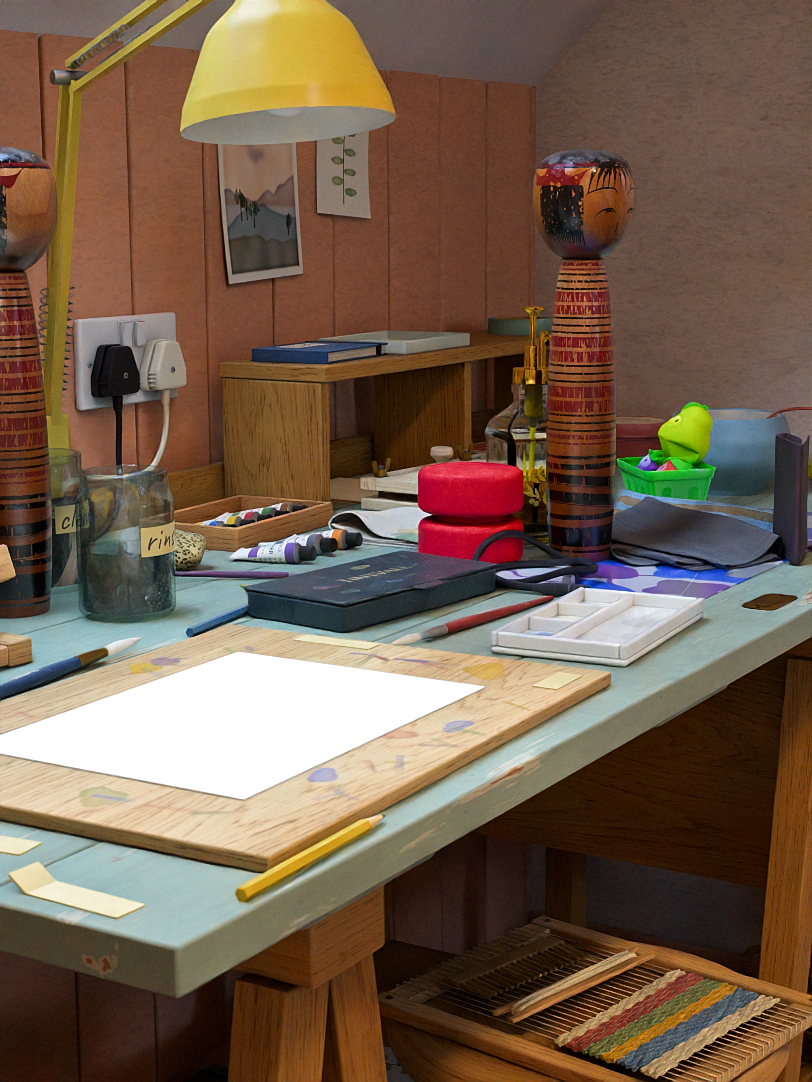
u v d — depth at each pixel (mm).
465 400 2185
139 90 1883
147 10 1481
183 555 1637
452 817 1023
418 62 2302
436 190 2388
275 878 892
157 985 831
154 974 831
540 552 1738
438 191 2392
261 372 1963
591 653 1318
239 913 861
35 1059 1879
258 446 1980
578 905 2500
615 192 1616
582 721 1175
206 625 1427
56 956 861
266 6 1280
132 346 1892
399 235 2322
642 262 2547
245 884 878
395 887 2458
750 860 1927
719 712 1919
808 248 2423
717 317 2503
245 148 2038
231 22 1283
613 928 2723
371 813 992
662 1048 1373
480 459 2103
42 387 1470
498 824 2081
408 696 1196
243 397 1981
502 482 1651
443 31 2274
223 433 2053
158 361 1897
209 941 841
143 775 1034
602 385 1659
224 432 2001
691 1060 1384
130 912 861
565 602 1448
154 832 944
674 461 1923
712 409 2152
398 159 2305
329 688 1217
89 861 930
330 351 1958
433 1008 1446
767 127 2427
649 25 2490
